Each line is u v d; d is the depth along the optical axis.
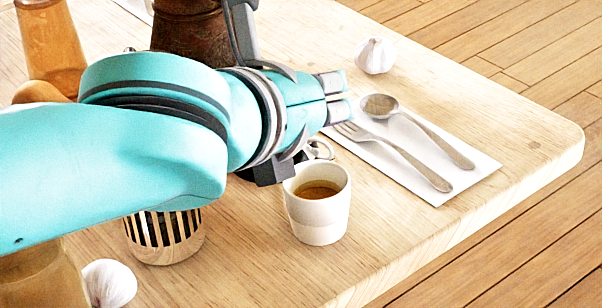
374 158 0.966
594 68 2.475
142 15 1.256
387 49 1.084
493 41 2.619
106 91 0.416
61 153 0.386
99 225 0.906
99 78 0.421
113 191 0.402
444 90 1.067
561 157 0.959
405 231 0.874
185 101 0.420
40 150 0.382
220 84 0.437
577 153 0.978
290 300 0.809
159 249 0.837
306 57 1.145
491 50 2.580
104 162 0.395
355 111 1.039
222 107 0.435
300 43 1.174
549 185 2.087
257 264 0.848
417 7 2.810
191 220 0.839
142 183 0.410
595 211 2.006
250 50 0.551
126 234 0.852
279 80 0.536
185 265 0.852
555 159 0.954
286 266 0.844
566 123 1.001
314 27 1.206
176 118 0.410
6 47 1.208
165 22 1.004
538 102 2.358
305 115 0.539
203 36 1.003
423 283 1.858
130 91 0.413
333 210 0.832
